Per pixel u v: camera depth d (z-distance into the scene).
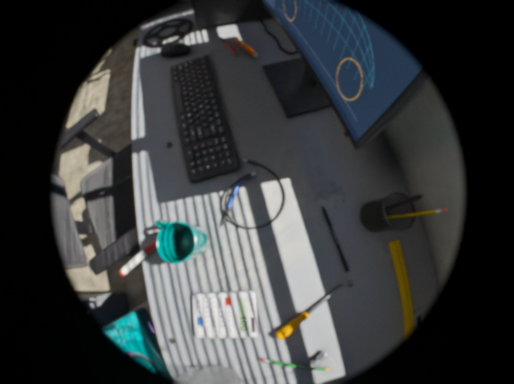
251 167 0.482
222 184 0.470
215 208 0.455
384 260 0.422
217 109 0.498
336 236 0.437
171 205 0.456
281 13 0.430
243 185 0.470
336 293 0.404
